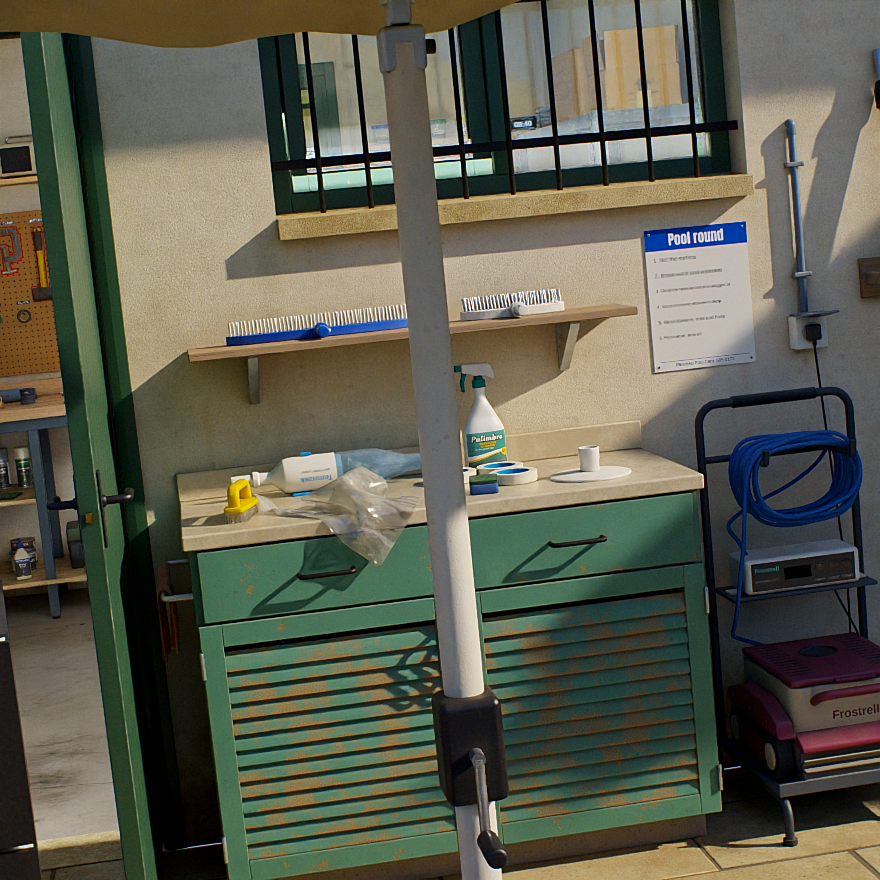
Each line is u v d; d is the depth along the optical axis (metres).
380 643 3.766
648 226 4.280
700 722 3.895
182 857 4.213
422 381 1.827
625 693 3.862
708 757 3.908
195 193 4.100
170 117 4.070
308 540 3.710
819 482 4.427
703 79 4.403
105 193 4.053
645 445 4.343
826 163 4.333
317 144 4.164
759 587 4.190
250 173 4.114
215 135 4.091
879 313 4.400
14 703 2.903
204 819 4.277
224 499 4.137
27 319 7.525
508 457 4.269
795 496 4.421
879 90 4.285
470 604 1.862
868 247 4.375
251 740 3.746
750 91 4.281
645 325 4.308
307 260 4.159
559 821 3.870
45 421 7.038
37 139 3.163
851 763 3.930
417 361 1.827
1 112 7.462
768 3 4.263
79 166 4.093
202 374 4.151
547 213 4.191
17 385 7.578
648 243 4.281
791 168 4.301
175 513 4.179
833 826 3.996
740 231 4.314
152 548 4.180
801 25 4.282
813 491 4.427
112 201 4.072
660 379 4.330
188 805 4.266
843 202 4.351
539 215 4.234
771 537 4.423
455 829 3.836
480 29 4.303
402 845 3.819
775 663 4.097
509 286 4.243
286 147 4.315
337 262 4.171
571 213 4.246
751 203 4.314
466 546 1.856
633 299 4.295
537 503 3.774
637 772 3.899
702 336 4.330
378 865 3.901
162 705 4.213
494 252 4.227
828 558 4.210
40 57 3.147
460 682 1.867
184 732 4.244
